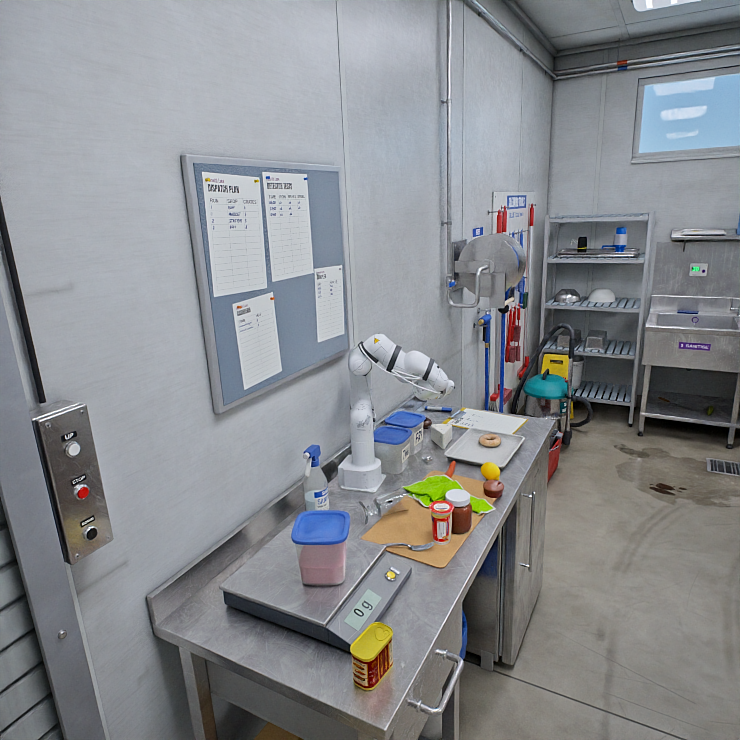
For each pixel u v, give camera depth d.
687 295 4.535
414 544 1.584
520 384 4.238
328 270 1.818
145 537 1.288
